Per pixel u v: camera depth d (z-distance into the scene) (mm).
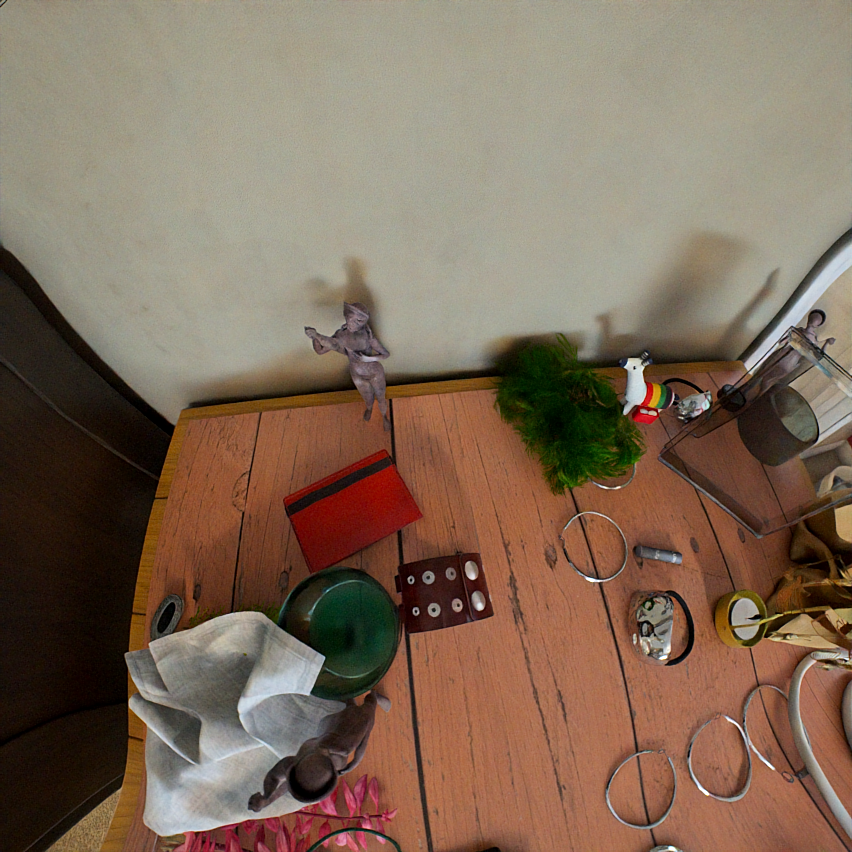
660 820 152
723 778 163
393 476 303
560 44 131
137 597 256
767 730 175
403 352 359
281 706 203
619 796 168
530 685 222
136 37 103
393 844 154
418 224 238
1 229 154
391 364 374
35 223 158
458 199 223
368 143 184
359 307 221
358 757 124
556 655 233
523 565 272
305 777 90
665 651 207
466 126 180
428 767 193
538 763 191
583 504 298
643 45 124
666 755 177
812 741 169
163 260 227
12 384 183
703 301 323
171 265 233
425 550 281
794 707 174
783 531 268
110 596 274
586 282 297
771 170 180
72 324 252
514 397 321
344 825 159
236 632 213
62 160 133
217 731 166
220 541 285
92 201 165
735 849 145
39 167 133
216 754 157
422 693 222
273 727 186
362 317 223
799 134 156
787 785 158
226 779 164
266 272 256
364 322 229
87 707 194
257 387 380
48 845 164
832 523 202
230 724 176
